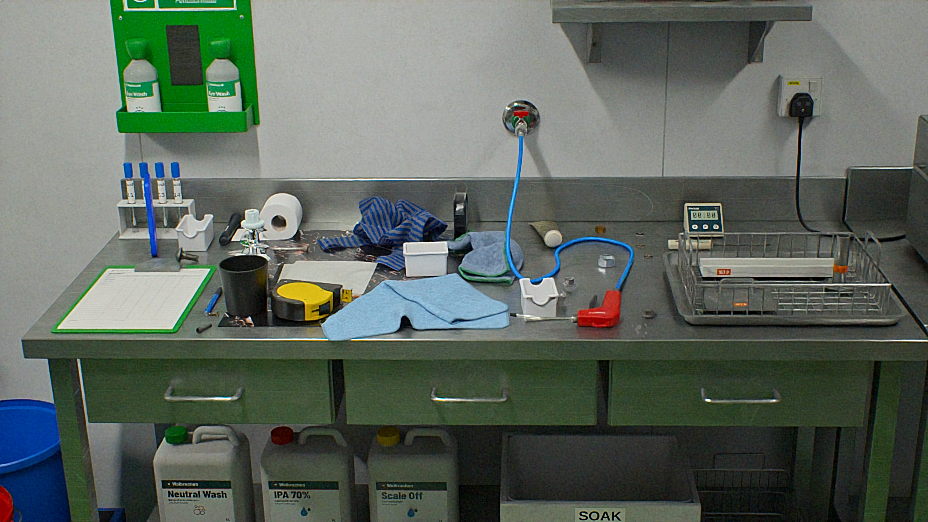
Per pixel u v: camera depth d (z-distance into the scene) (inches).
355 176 108.51
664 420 88.39
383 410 89.00
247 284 88.50
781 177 106.23
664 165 107.04
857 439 115.64
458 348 85.87
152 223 100.42
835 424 87.96
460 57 104.43
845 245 91.04
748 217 107.53
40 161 109.17
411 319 87.32
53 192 110.15
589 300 91.72
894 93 104.04
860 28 102.25
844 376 86.62
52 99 107.13
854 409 87.49
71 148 108.63
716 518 111.23
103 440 118.88
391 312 89.13
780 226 106.27
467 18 103.25
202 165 108.71
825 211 107.07
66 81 106.52
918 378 113.19
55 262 112.53
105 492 120.93
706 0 96.55
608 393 88.63
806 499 113.92
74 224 111.15
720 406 87.82
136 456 119.36
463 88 105.35
